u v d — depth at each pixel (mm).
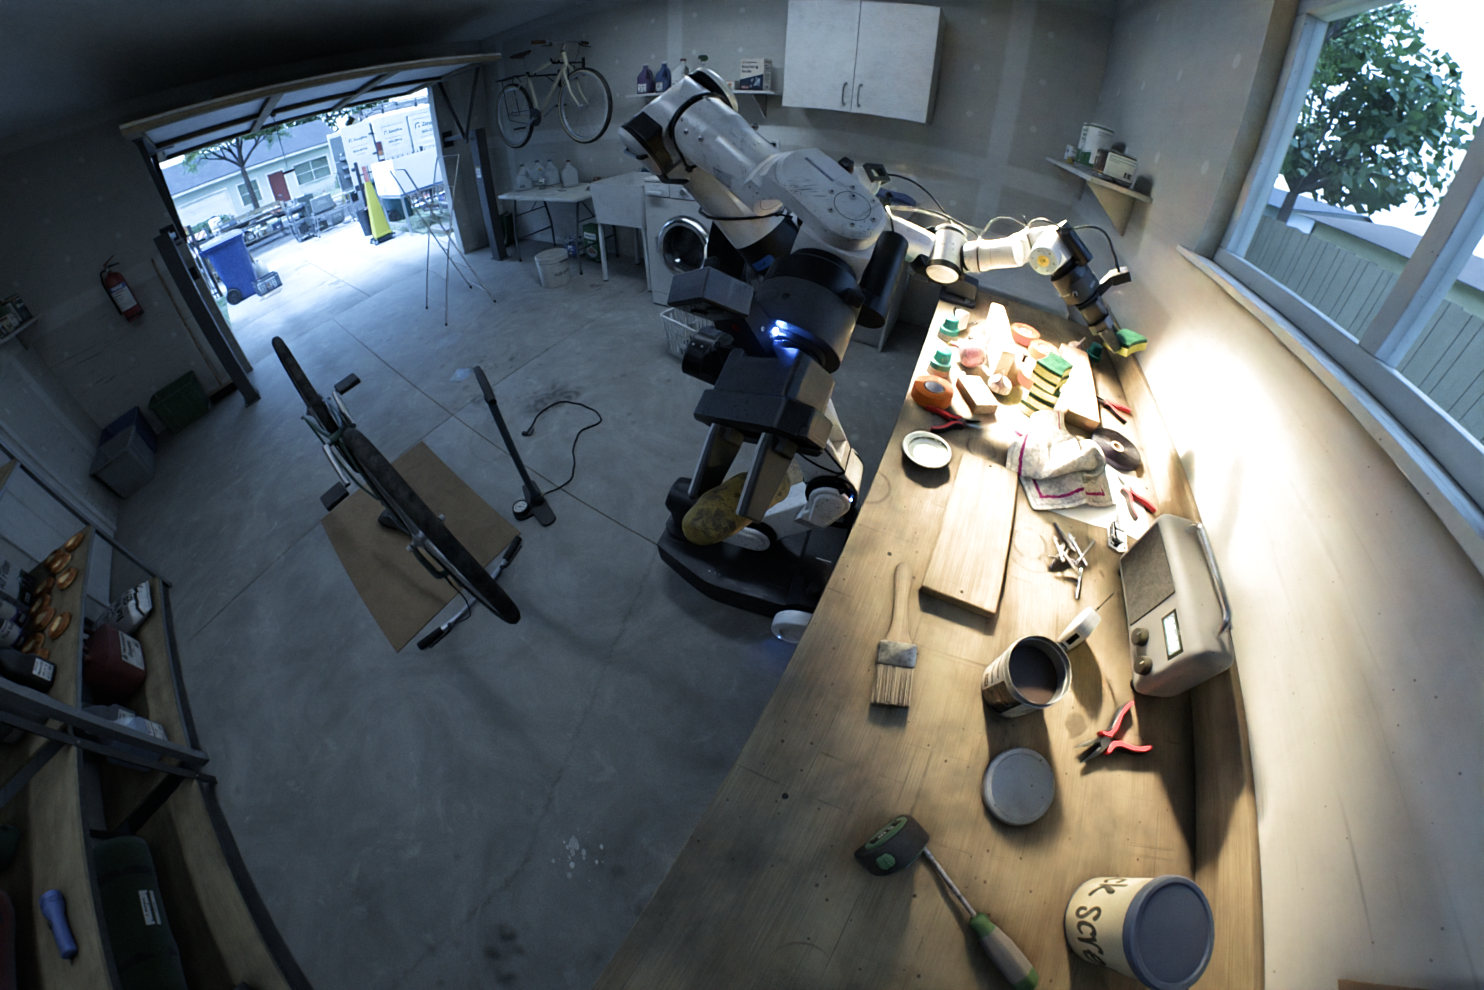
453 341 2709
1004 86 1952
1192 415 677
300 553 1245
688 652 1271
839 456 1099
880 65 1966
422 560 951
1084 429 877
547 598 1363
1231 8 490
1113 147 1450
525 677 1117
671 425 2148
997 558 596
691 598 1434
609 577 1467
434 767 806
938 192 2532
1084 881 233
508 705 1029
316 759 679
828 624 536
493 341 2717
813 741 409
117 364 1175
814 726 424
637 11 2522
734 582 1325
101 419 1090
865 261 353
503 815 755
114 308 1093
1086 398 918
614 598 1402
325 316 3083
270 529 1285
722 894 264
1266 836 160
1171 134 890
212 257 3003
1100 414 931
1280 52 399
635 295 3310
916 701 446
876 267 373
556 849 714
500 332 2816
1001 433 860
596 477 1846
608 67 2916
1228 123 587
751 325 304
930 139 2354
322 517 1420
